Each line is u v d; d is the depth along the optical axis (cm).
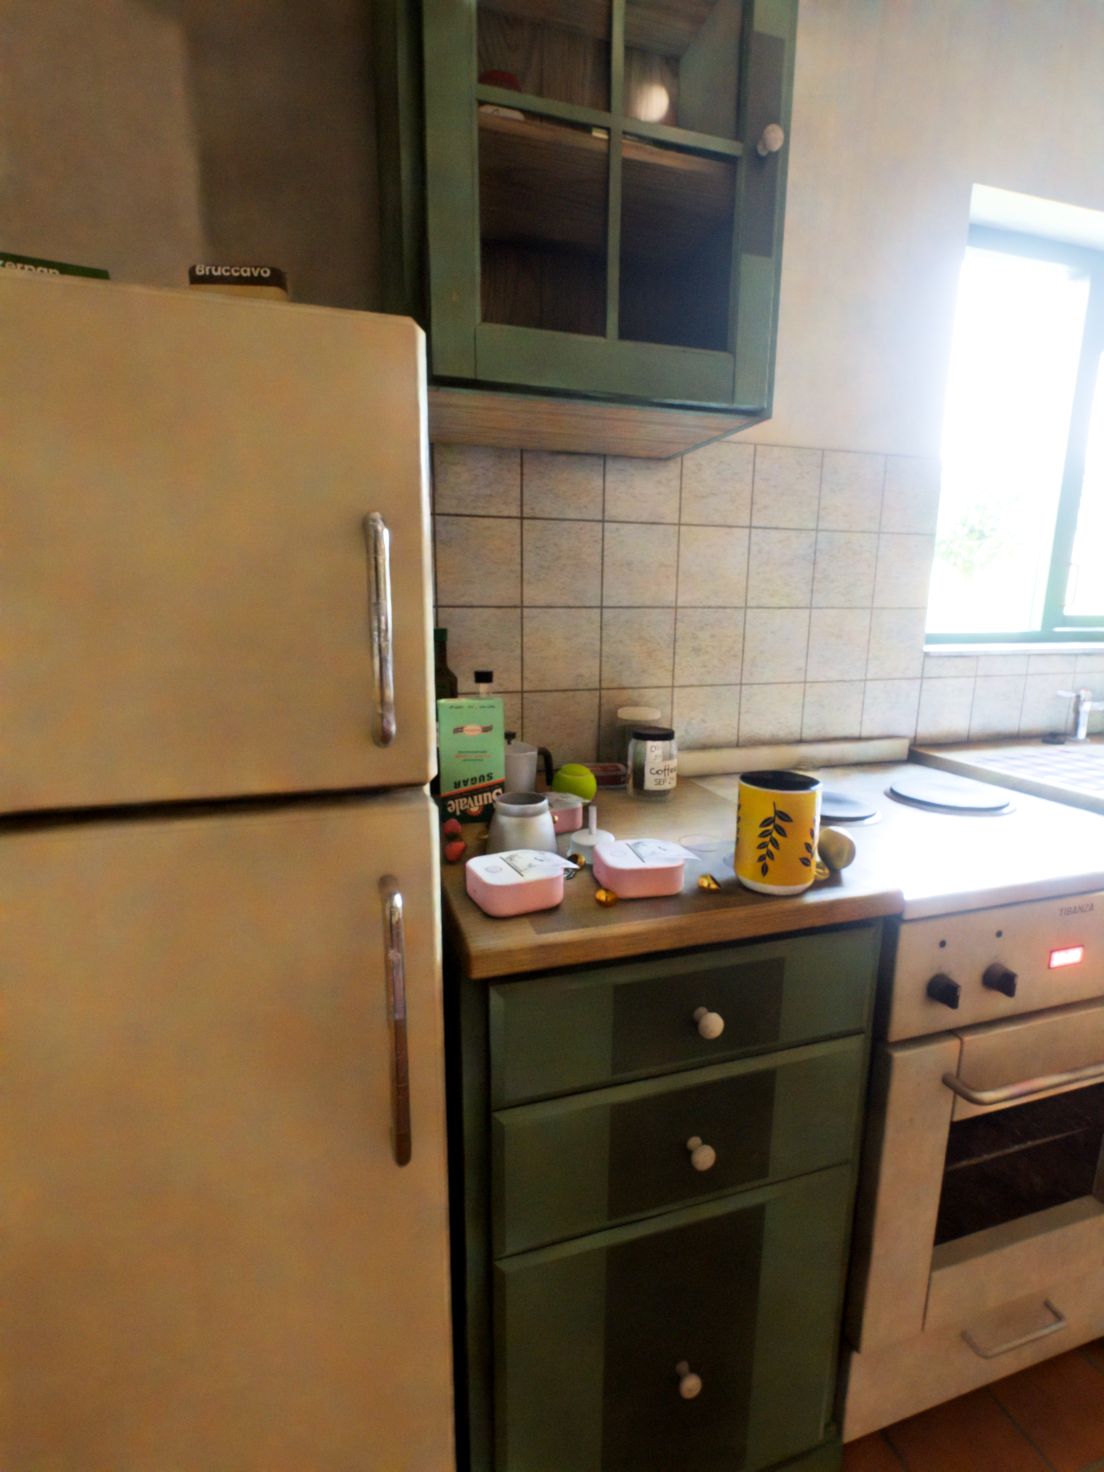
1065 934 88.7
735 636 134.5
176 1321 60.2
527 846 80.8
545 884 69.3
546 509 119.1
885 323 132.2
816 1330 87.3
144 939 53.4
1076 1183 113.8
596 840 83.3
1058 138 135.6
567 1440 78.4
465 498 114.8
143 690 50.2
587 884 76.9
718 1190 77.9
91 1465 60.4
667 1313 79.2
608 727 130.2
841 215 125.5
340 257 103.7
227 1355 62.2
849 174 124.5
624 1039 70.2
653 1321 78.8
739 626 134.4
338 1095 60.6
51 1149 54.4
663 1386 81.2
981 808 111.1
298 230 101.5
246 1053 57.5
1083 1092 111.9
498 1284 71.8
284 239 101.2
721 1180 77.8
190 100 94.9
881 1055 84.6
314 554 51.8
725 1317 82.1
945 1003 82.1
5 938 50.6
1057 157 136.4
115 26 91.2
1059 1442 101.3
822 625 139.9
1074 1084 93.9
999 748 150.4
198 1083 56.8
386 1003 55.6
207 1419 62.9
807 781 76.9
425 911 59.8
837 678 143.4
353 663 54.1
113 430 46.7
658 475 123.8
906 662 147.8
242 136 97.4
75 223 93.8
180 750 51.7
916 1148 86.9
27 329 44.3
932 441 140.3
